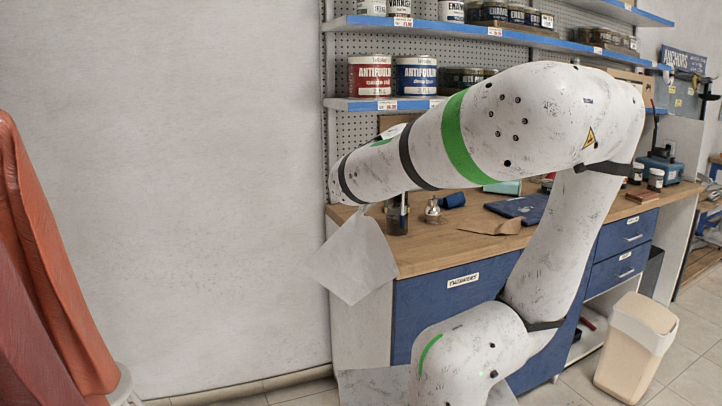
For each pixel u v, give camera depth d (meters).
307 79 1.478
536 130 0.362
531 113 0.359
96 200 1.285
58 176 1.200
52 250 0.600
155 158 1.338
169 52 1.251
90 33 1.112
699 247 2.788
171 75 1.278
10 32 0.998
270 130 1.481
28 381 0.412
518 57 1.827
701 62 2.569
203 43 1.289
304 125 1.527
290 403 1.740
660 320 1.439
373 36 1.520
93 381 0.714
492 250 1.240
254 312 1.671
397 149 0.580
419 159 0.525
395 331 1.185
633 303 1.565
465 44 1.691
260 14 1.335
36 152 1.142
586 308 2.195
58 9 1.039
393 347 1.207
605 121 0.379
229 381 1.720
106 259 1.356
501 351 0.586
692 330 1.992
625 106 0.406
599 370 1.670
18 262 0.590
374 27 1.301
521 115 0.367
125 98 1.234
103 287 1.376
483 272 1.261
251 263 1.603
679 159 2.051
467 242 1.262
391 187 0.646
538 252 0.603
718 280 2.518
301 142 1.542
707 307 2.199
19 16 0.995
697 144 1.919
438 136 0.478
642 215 1.632
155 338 1.521
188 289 1.525
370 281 1.230
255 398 1.759
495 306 0.652
